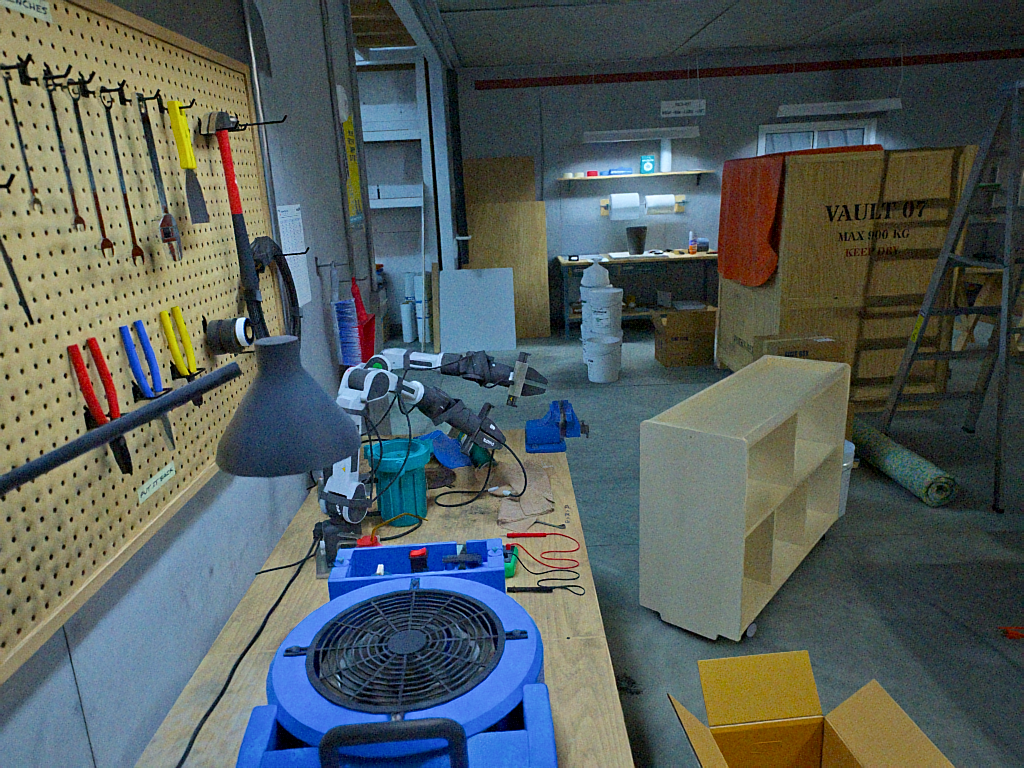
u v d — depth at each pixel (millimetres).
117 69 1103
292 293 1775
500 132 8199
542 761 866
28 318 800
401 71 8027
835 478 3479
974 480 4071
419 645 1034
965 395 4611
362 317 2517
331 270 2252
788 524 3266
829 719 1930
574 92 8086
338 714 914
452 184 8059
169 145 1257
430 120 7793
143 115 1111
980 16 6766
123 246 1092
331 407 753
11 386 840
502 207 8269
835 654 2676
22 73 885
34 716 896
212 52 1447
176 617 1259
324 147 2426
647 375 6498
